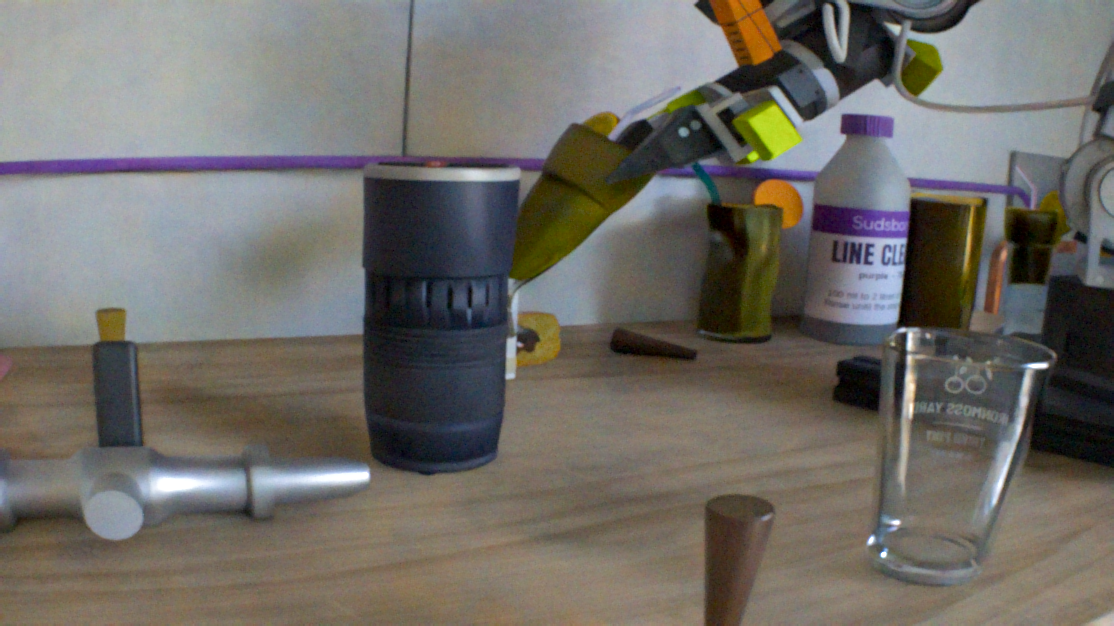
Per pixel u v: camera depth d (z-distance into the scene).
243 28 0.623
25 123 0.576
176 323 0.655
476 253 0.391
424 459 0.411
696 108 0.481
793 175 0.816
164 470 0.329
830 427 0.509
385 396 0.407
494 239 0.397
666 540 0.353
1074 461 0.447
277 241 0.671
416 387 0.401
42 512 0.310
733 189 0.813
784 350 0.707
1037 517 0.372
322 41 0.648
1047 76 0.947
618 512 0.381
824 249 0.728
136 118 0.609
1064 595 0.295
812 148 0.836
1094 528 0.356
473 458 0.419
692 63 0.769
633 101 0.756
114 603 0.270
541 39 0.713
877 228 0.706
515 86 0.714
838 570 0.326
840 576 0.321
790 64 0.521
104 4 0.578
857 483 0.419
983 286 0.970
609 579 0.318
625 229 0.781
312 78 0.652
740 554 0.247
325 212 0.681
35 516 0.312
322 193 0.676
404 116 0.693
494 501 0.388
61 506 0.312
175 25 0.603
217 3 0.610
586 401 0.548
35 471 0.310
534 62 0.715
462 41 0.689
